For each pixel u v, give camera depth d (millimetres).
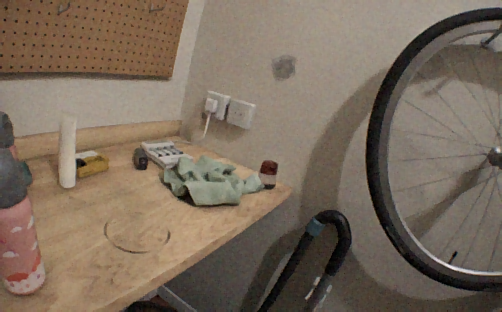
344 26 659
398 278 669
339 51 679
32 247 239
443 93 552
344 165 721
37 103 534
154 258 396
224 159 898
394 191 593
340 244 687
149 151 748
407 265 652
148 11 688
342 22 659
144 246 415
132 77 766
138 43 709
